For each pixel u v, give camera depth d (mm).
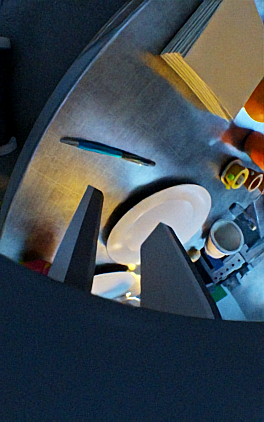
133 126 202
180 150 256
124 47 132
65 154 196
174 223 393
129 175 255
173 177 293
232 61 130
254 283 2340
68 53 665
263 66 140
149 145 230
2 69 501
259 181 359
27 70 645
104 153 205
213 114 226
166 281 59
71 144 182
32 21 483
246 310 2262
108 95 165
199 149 268
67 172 213
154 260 73
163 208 335
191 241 531
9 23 446
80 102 160
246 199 492
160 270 66
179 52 118
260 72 146
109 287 541
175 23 123
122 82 159
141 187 282
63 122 168
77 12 523
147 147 232
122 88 164
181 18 119
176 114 209
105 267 435
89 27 598
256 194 504
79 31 599
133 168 249
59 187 224
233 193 423
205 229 510
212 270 2419
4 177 997
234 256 2240
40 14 473
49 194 225
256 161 279
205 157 287
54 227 271
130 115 191
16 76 641
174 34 132
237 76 144
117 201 284
